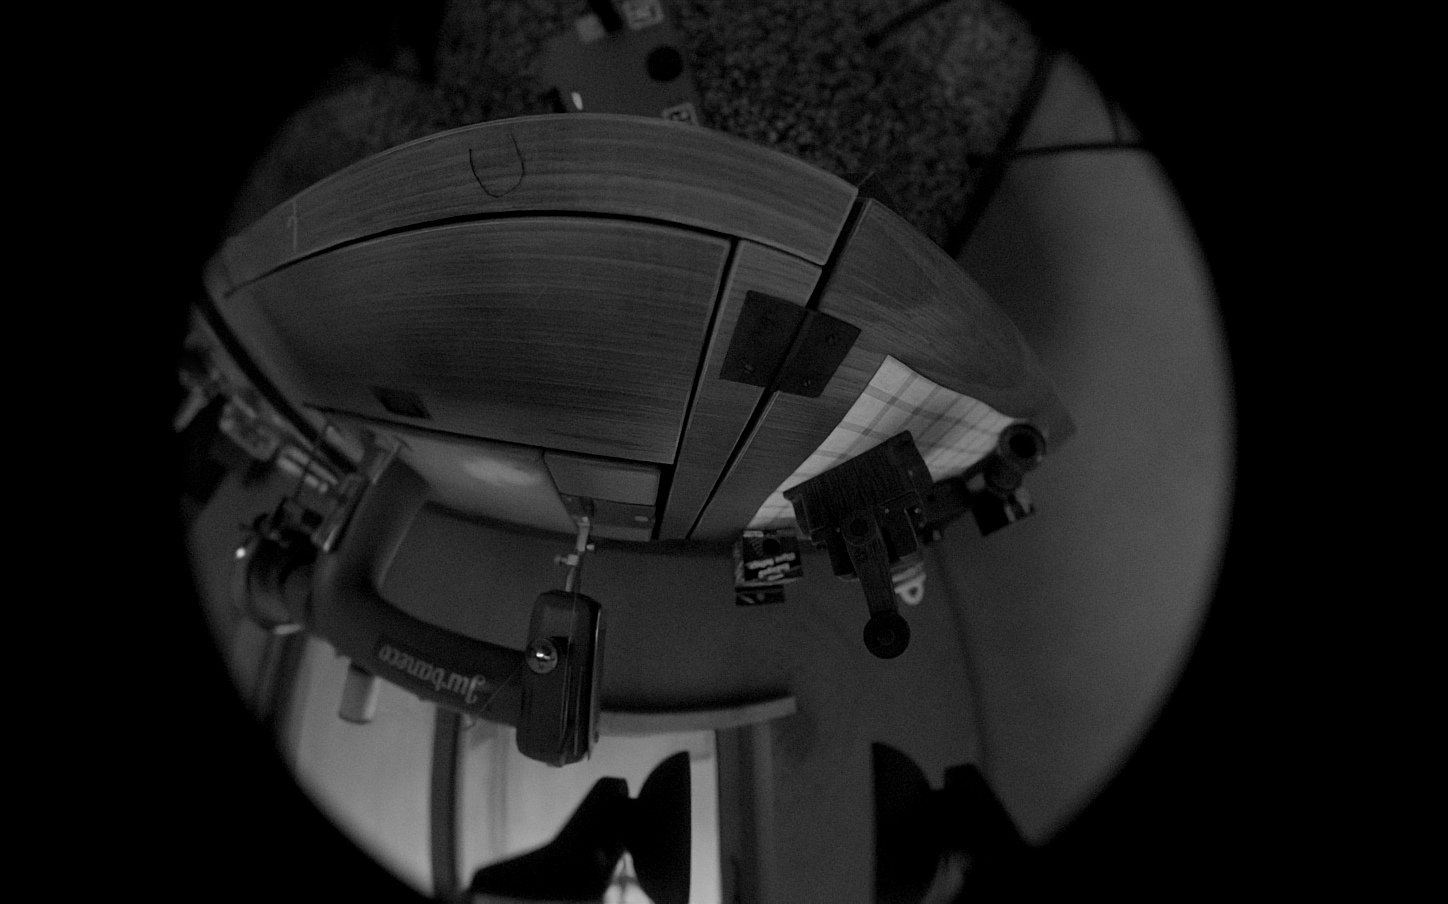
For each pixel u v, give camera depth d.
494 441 0.153
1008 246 0.334
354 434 0.126
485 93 0.197
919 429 0.150
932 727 0.244
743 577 0.253
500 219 0.056
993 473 0.180
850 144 0.374
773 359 0.109
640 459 0.169
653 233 0.069
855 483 0.164
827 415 0.140
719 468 0.180
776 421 0.143
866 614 0.423
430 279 0.064
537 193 0.052
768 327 0.097
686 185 0.057
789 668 0.338
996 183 0.288
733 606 0.401
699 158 0.051
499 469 0.167
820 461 0.176
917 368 0.110
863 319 0.092
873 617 0.100
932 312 0.085
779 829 0.135
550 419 0.136
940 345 0.098
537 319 0.089
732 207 0.063
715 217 0.065
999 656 0.276
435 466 0.167
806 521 0.199
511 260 0.068
